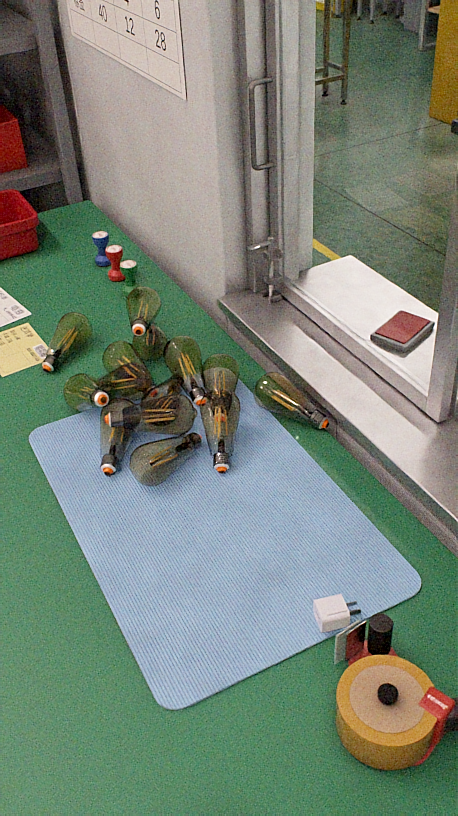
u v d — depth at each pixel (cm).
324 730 86.4
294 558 105.3
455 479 108.4
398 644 94.4
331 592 100.5
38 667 94.7
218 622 97.9
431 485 107.7
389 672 85.5
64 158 202.7
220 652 94.5
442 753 83.6
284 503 113.4
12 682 93.3
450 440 114.7
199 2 121.9
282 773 82.9
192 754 85.1
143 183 171.1
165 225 167.7
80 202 202.0
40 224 193.0
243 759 84.3
